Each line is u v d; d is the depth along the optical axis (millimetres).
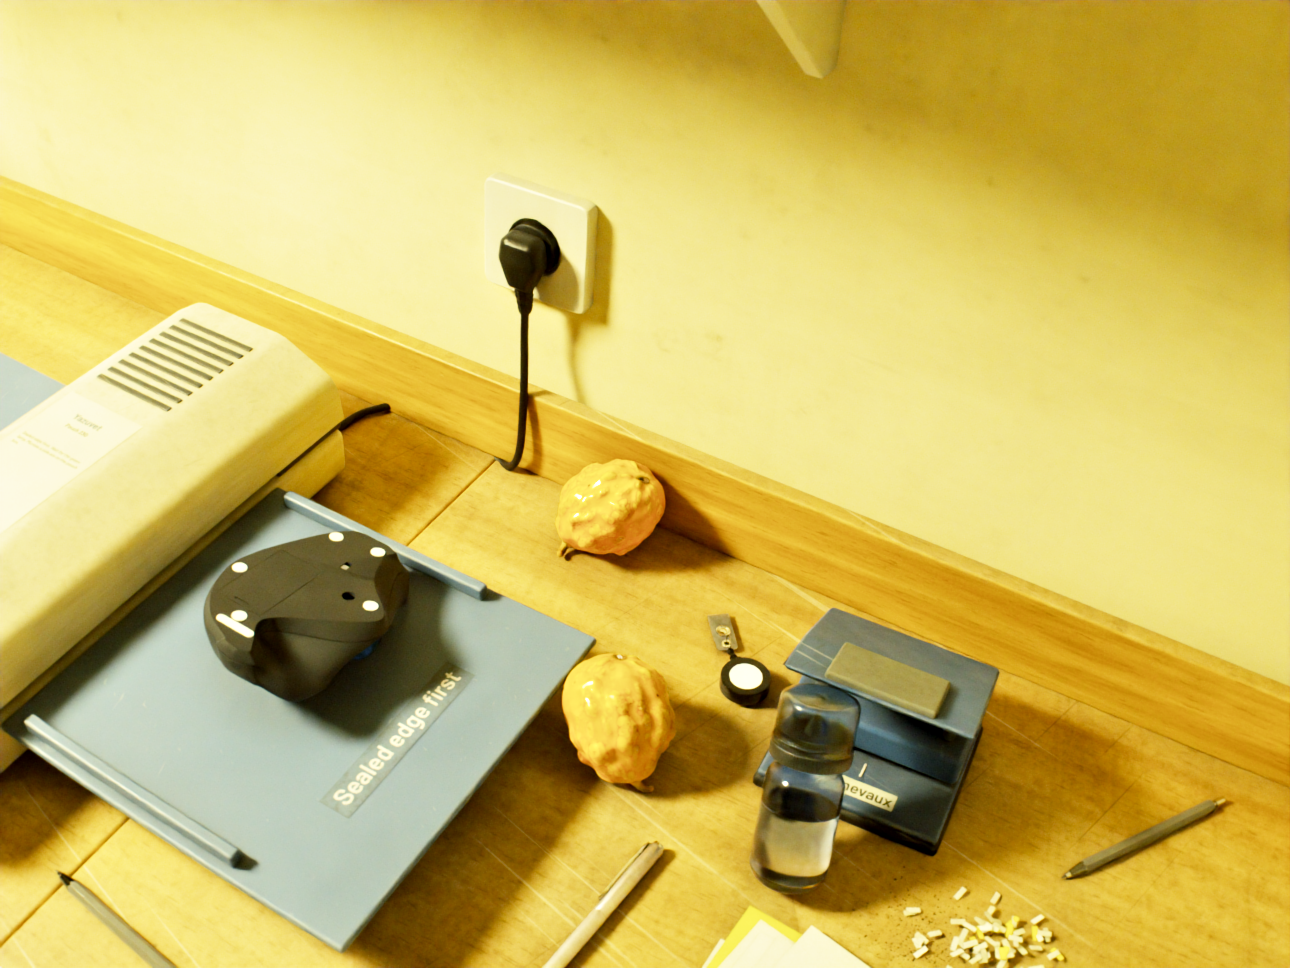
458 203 897
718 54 737
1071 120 657
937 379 786
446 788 693
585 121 808
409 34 836
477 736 722
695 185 795
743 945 677
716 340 853
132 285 1093
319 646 712
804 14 615
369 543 787
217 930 660
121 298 1108
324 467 914
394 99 873
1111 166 659
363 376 1003
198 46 937
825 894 709
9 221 1140
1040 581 830
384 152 904
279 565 748
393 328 1000
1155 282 682
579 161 827
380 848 660
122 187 1074
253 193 995
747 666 820
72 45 1007
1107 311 706
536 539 914
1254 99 603
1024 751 797
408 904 685
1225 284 662
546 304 909
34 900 660
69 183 1110
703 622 864
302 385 882
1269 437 696
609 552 889
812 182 754
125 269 1086
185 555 812
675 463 891
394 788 690
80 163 1086
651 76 766
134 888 674
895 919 699
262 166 973
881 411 820
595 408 941
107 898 667
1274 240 636
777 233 785
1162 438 731
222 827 660
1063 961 682
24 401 923
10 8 1021
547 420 929
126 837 698
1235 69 599
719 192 789
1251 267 650
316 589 737
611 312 884
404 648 768
